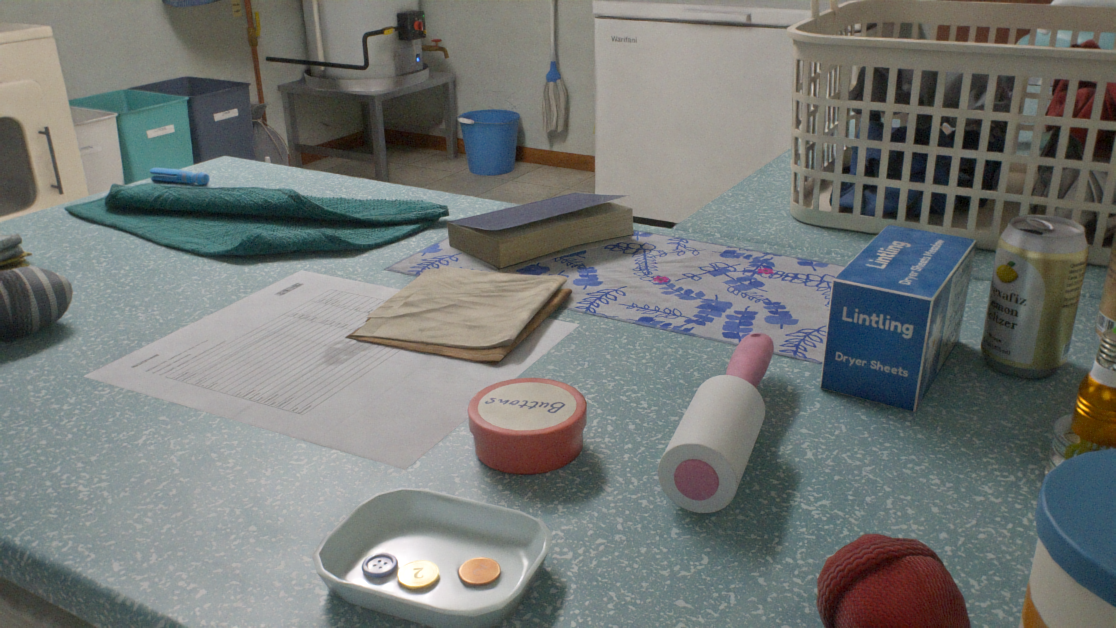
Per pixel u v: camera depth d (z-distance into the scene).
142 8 4.018
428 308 0.941
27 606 0.668
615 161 3.921
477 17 4.766
